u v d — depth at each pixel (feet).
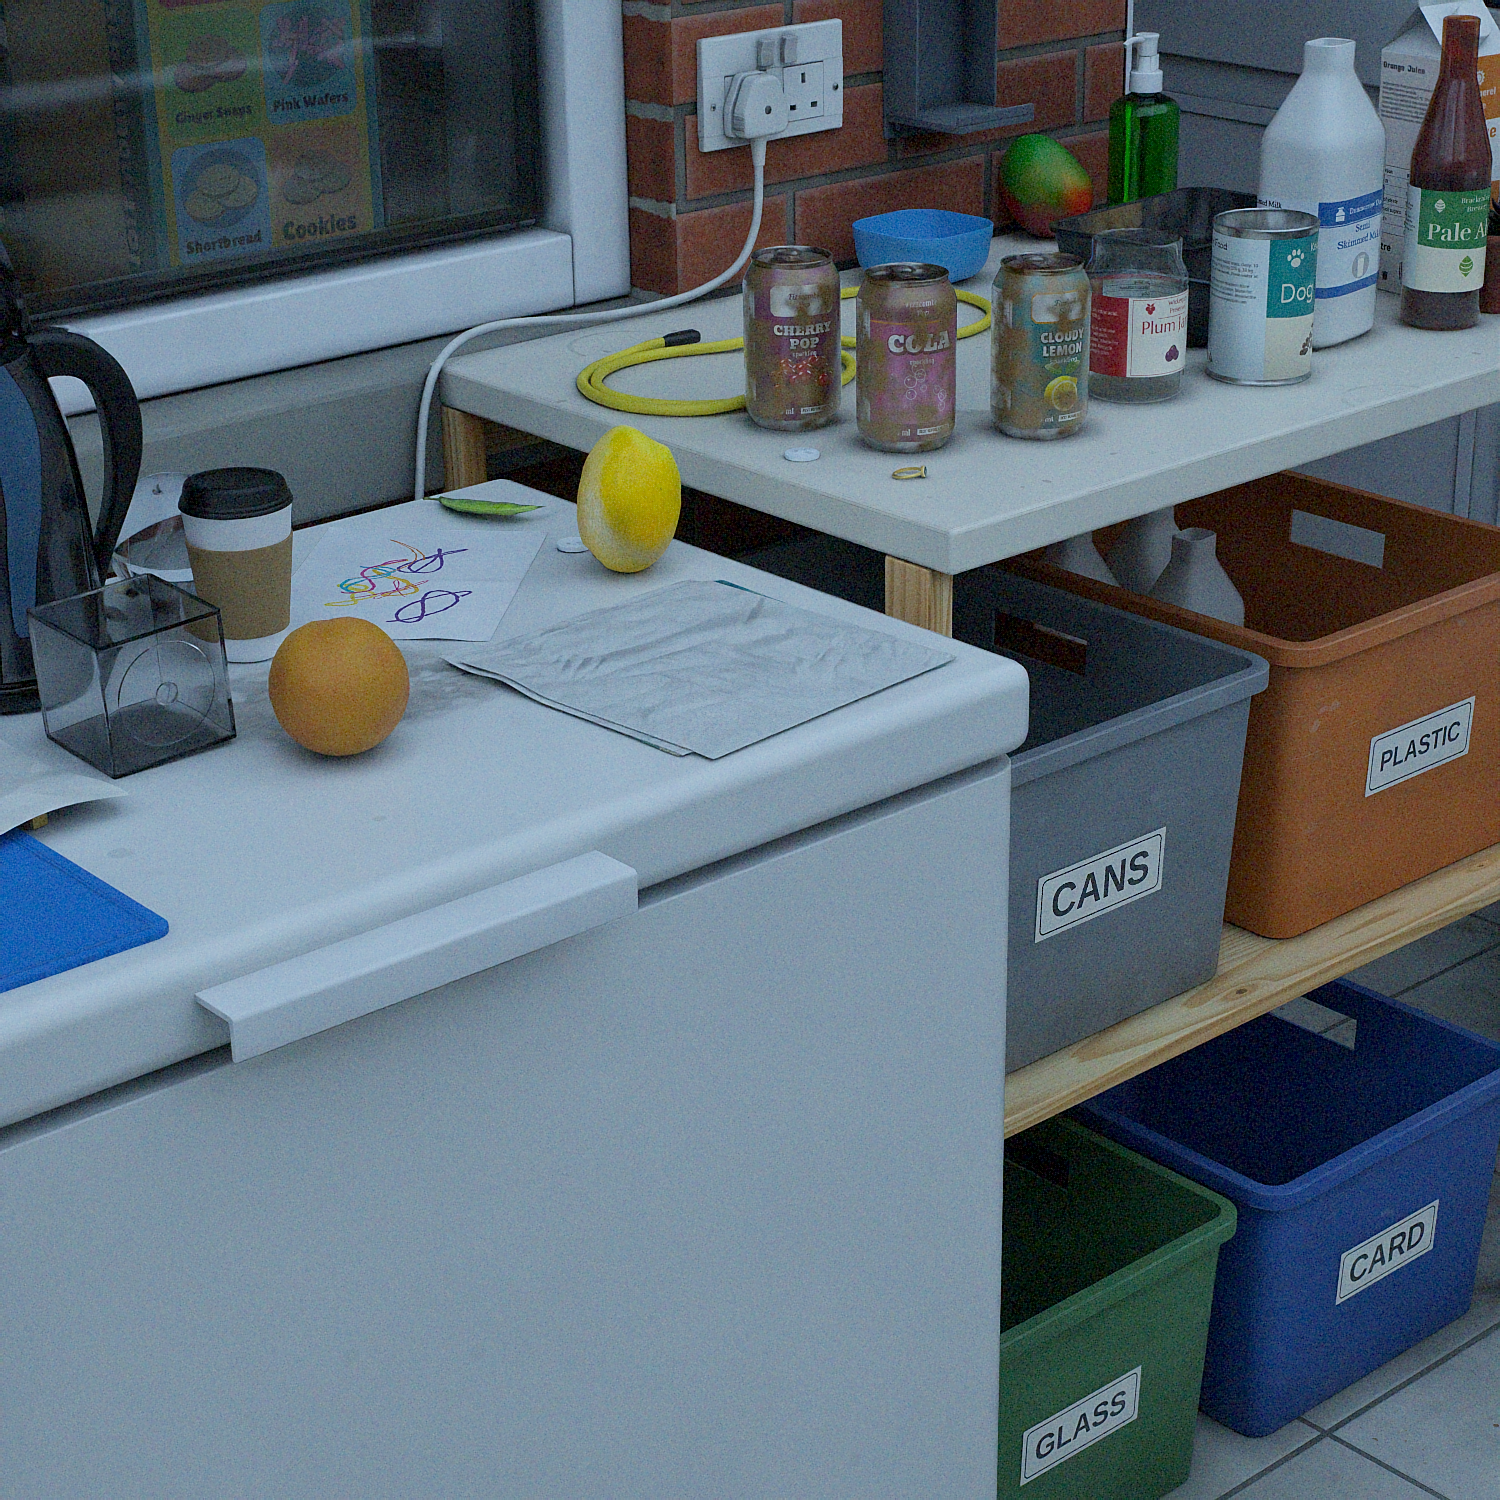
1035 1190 8.057
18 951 4.512
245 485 5.585
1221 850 7.060
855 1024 5.595
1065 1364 7.223
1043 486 6.106
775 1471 5.815
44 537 5.392
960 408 6.659
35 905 4.664
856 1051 5.619
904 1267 5.902
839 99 7.727
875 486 6.126
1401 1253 8.126
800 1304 5.721
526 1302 5.221
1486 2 11.367
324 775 5.165
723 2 7.434
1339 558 8.221
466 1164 5.031
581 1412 5.396
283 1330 4.864
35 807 4.921
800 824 5.328
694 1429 5.618
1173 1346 7.527
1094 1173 7.862
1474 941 10.742
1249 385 6.787
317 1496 5.020
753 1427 5.732
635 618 5.855
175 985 4.508
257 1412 4.877
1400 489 12.312
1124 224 7.937
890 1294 5.897
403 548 6.314
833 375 6.483
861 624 5.832
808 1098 5.566
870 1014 5.616
